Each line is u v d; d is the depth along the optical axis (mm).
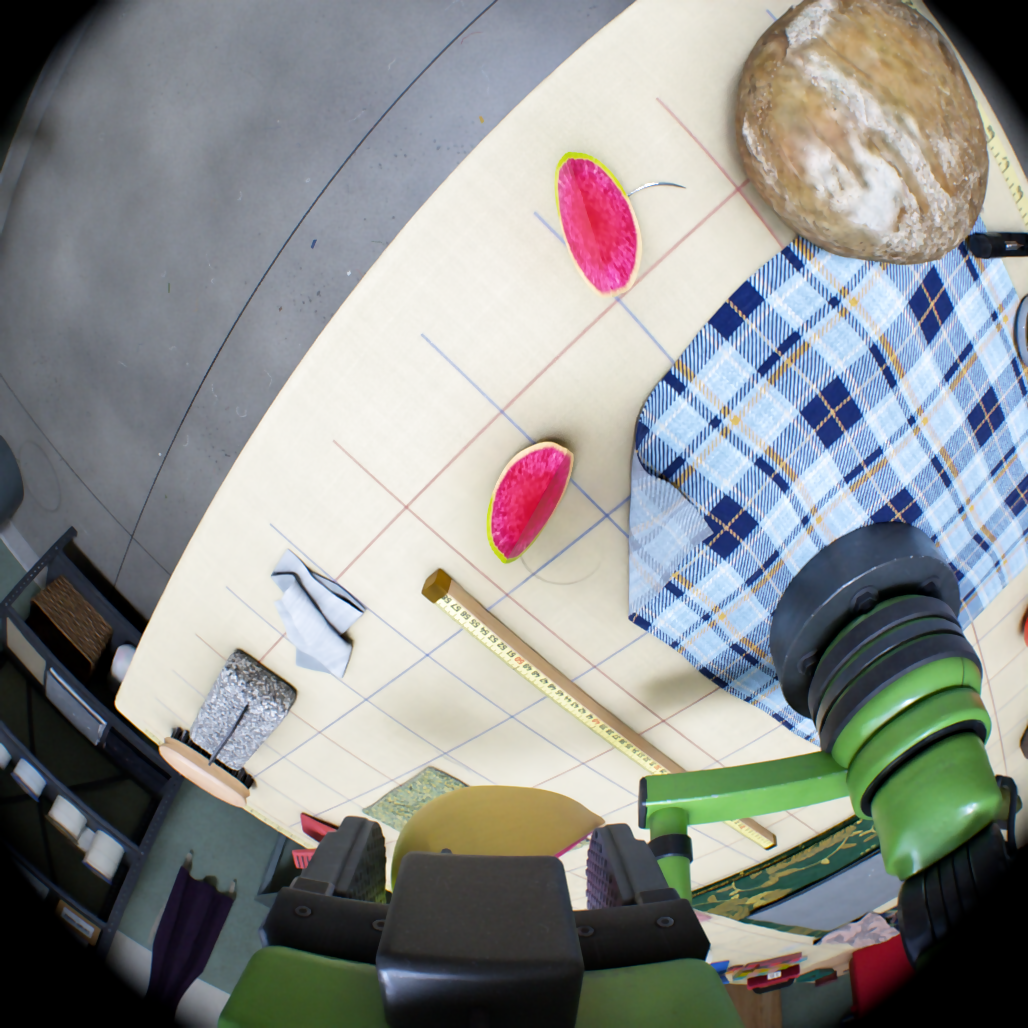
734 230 299
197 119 1027
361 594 456
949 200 202
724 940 857
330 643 464
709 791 321
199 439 1448
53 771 1391
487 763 551
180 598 495
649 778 341
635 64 259
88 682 1615
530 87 978
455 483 398
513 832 148
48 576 1662
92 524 1679
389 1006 58
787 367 333
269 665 520
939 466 346
